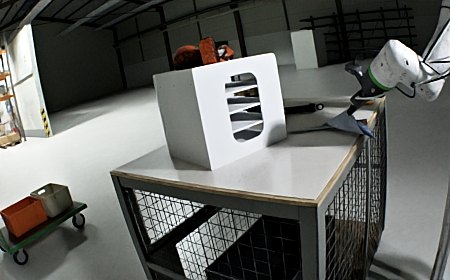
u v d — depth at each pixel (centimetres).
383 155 168.7
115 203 333.6
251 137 117.8
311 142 105.8
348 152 90.2
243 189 80.7
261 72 106.2
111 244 247.7
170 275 116.6
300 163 89.8
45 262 225.4
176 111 107.4
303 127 125.9
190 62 108.3
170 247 140.0
